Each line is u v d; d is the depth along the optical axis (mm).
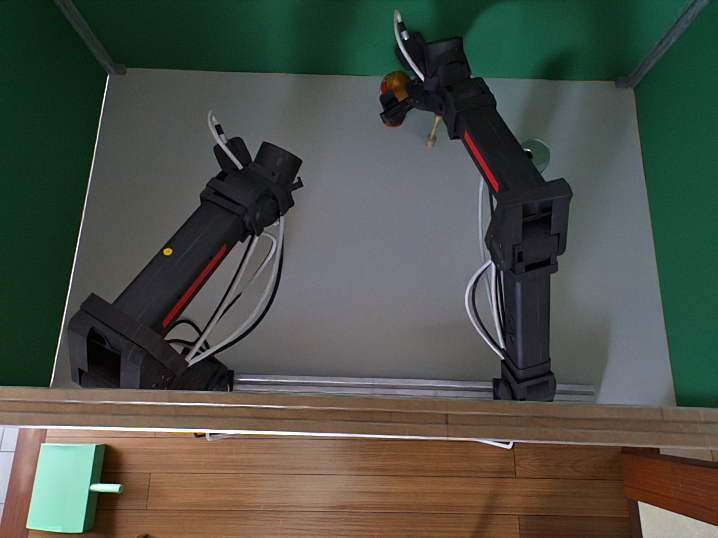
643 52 1052
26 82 871
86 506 1528
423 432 255
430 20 980
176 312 565
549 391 798
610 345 983
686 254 935
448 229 1046
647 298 1008
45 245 933
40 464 1616
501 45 1041
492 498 1592
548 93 1132
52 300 959
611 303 1005
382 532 1566
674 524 1364
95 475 1576
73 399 259
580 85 1138
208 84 1138
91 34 1038
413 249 1034
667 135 1005
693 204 921
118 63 1134
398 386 937
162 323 542
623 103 1125
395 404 259
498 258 688
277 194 677
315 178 1077
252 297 1007
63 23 973
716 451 1631
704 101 901
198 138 1102
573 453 1628
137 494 1594
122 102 1125
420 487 1600
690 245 925
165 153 1092
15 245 853
